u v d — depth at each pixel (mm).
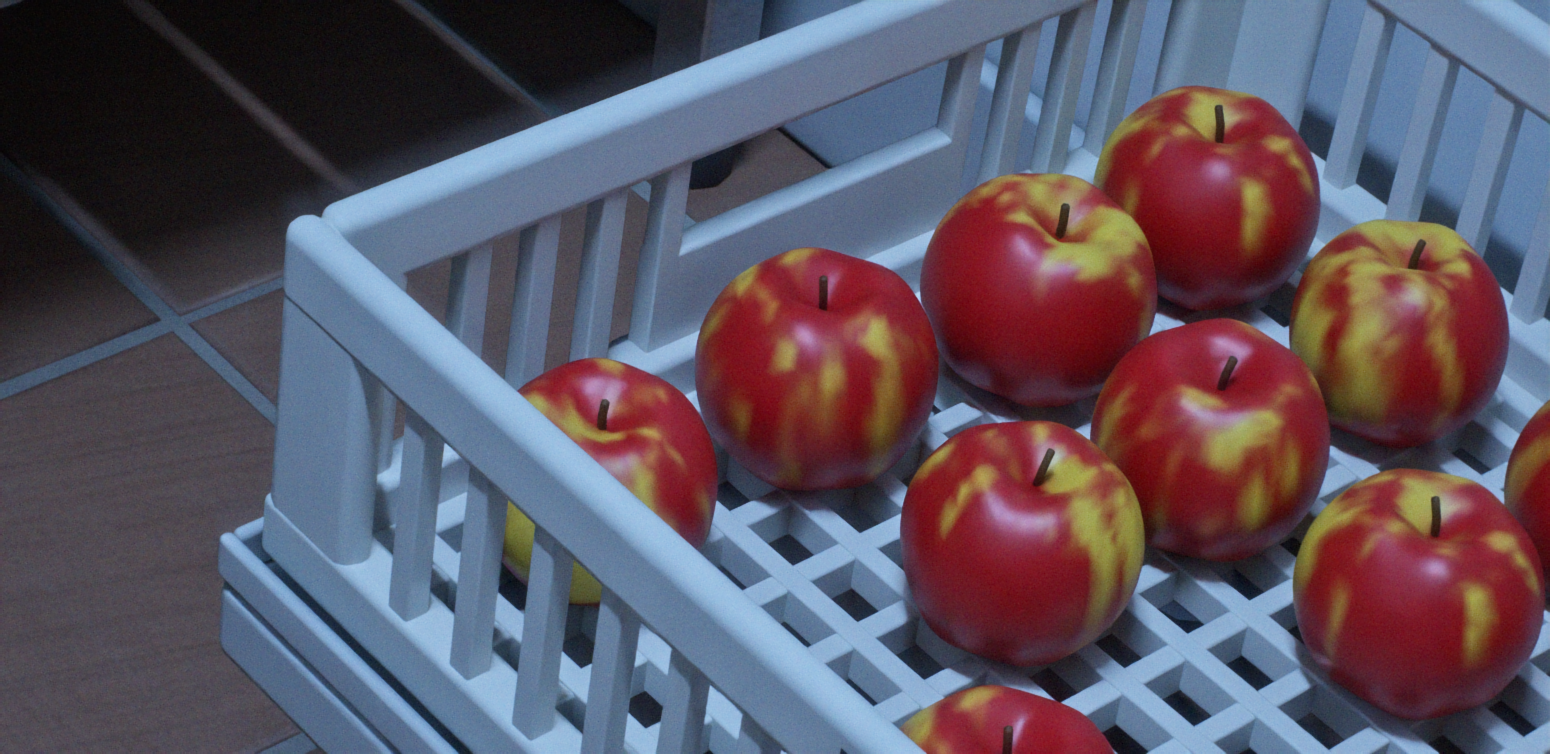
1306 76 1360
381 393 1115
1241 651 1215
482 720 1115
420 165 1615
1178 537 1205
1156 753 1160
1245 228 1288
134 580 1405
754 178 1640
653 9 1703
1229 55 1374
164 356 1501
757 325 1194
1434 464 1282
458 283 1166
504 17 1706
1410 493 1173
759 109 1210
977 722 1073
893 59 1243
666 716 1048
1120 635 1212
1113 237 1250
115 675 1367
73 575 1403
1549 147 1367
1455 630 1147
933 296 1255
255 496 1447
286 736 1357
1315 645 1173
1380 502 1166
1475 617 1147
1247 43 1369
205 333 1515
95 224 1556
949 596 1152
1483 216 1317
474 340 1180
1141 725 1175
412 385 1085
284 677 1175
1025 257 1235
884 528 1220
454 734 1130
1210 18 1354
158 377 1491
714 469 1164
